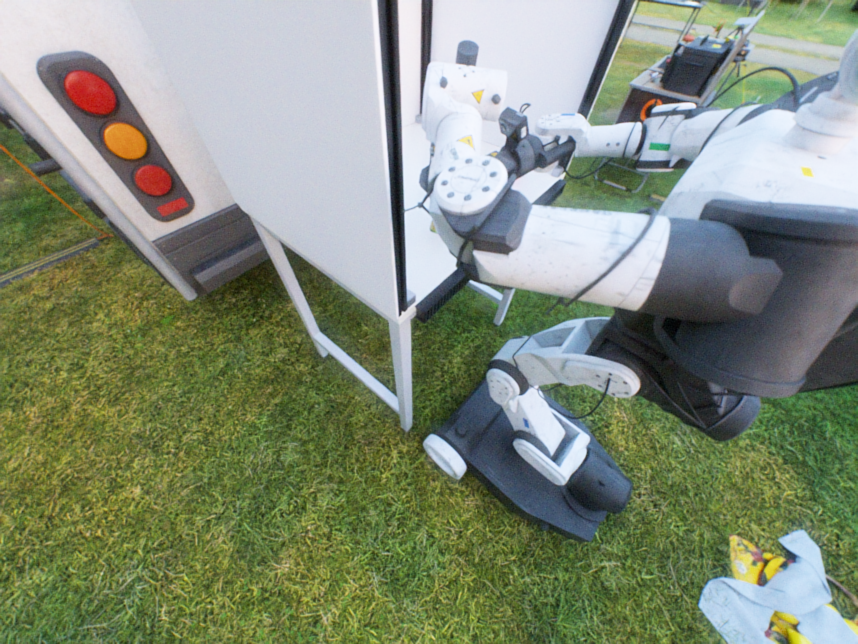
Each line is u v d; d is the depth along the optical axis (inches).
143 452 51.40
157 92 35.78
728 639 40.13
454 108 16.19
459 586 42.56
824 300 8.51
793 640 38.93
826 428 57.25
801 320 8.87
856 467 53.72
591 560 44.48
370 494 48.91
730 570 44.59
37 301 69.87
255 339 65.08
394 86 13.12
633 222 10.53
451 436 46.61
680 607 41.99
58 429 53.32
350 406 56.78
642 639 39.98
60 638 38.03
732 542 46.48
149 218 41.53
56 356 61.72
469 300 74.10
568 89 35.79
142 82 34.44
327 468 50.98
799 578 41.83
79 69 30.08
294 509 47.16
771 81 189.58
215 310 69.97
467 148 15.06
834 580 44.17
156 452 51.61
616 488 38.00
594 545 45.85
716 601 42.36
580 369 25.94
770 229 8.70
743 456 54.32
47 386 57.90
